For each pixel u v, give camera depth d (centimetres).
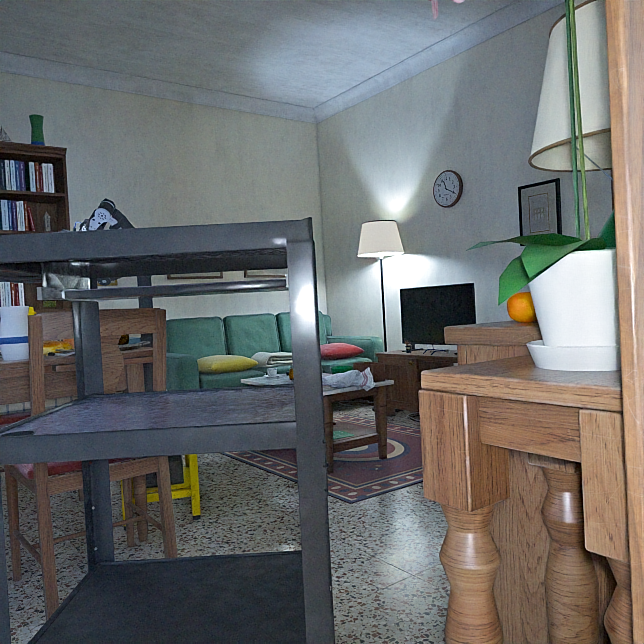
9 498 203.3
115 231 110.9
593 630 69.9
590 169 91.2
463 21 408.8
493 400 56.5
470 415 57.2
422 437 61.7
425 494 61.9
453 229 450.7
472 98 429.2
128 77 469.4
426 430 61.2
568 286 54.9
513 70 400.1
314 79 498.7
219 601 142.7
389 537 224.7
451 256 453.9
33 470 174.0
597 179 357.1
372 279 530.4
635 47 37.5
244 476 317.6
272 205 554.6
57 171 433.6
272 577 154.0
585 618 69.5
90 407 148.5
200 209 512.2
